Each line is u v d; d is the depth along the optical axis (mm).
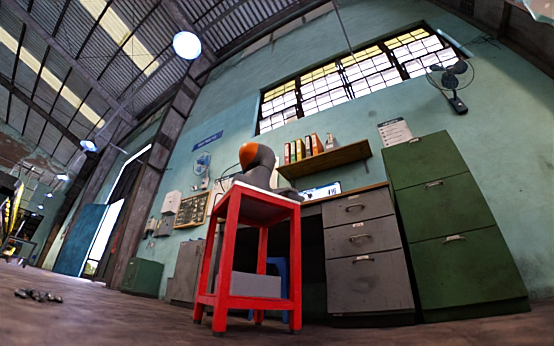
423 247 903
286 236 1643
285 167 2209
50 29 6856
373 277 905
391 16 3169
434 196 992
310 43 4128
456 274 764
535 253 939
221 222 1654
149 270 2564
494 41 1815
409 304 762
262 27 6739
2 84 8480
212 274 1438
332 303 935
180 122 5432
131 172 7227
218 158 3487
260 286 832
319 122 2659
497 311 626
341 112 2547
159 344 410
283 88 4062
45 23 6668
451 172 996
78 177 11650
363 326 841
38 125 11648
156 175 4391
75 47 7509
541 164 1123
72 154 13858
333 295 955
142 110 10167
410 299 770
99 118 10798
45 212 13025
